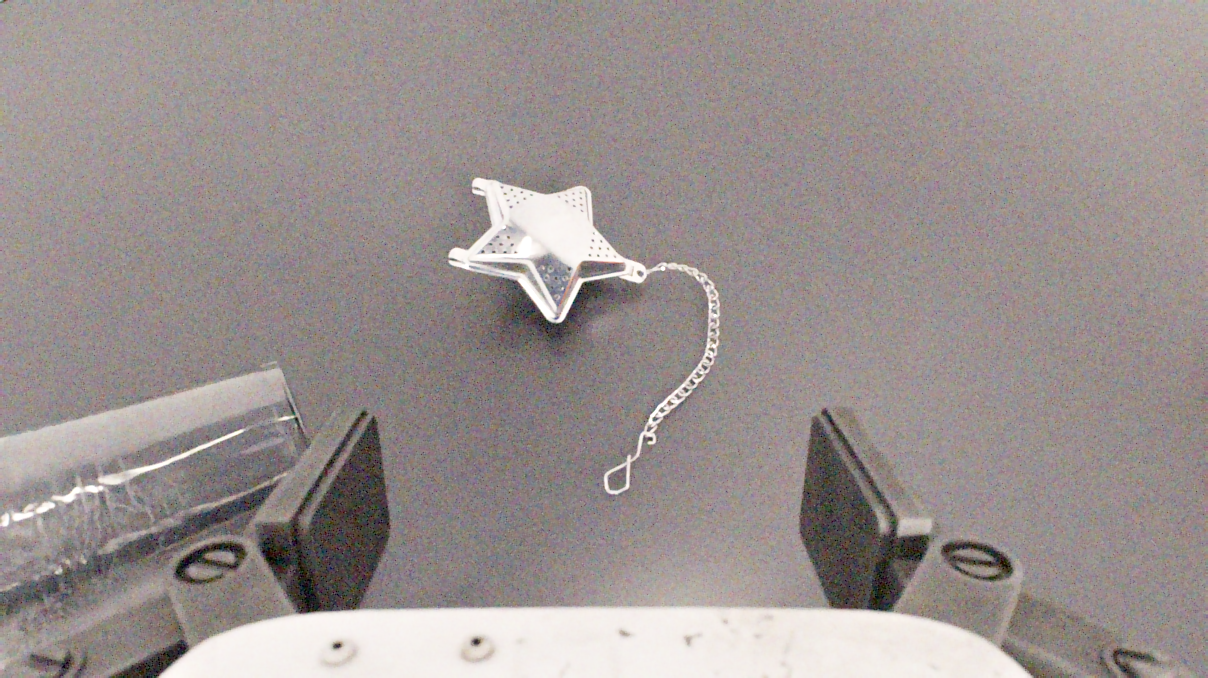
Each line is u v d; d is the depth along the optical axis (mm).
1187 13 425
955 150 348
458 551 227
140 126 370
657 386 265
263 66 404
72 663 92
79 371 273
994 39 410
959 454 245
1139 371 266
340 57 409
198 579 100
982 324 281
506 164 347
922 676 74
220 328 285
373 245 313
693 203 327
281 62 406
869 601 115
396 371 271
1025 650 95
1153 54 398
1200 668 202
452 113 373
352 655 76
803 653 77
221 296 296
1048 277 295
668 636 79
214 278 302
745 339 278
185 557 104
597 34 420
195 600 95
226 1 452
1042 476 240
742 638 79
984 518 231
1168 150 346
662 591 218
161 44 420
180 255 311
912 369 268
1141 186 330
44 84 396
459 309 289
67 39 426
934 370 267
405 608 216
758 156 347
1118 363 268
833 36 415
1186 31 412
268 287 299
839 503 129
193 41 422
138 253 312
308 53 412
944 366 268
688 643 78
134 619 100
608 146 354
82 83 396
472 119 370
